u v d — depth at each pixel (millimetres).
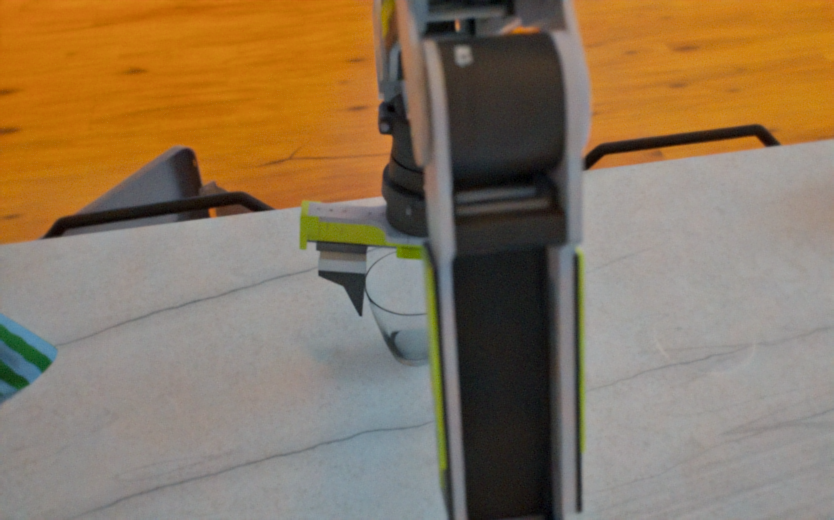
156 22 3195
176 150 1799
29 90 2860
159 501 688
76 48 3065
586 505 674
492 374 431
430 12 428
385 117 619
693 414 735
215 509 681
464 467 446
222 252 908
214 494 691
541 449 447
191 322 834
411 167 632
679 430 723
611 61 2883
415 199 639
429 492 686
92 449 727
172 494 692
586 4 3196
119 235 934
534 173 395
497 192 395
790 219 920
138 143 2609
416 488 689
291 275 879
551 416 434
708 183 970
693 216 928
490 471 449
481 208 370
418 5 360
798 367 769
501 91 339
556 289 392
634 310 828
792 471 690
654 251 889
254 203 1060
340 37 3065
